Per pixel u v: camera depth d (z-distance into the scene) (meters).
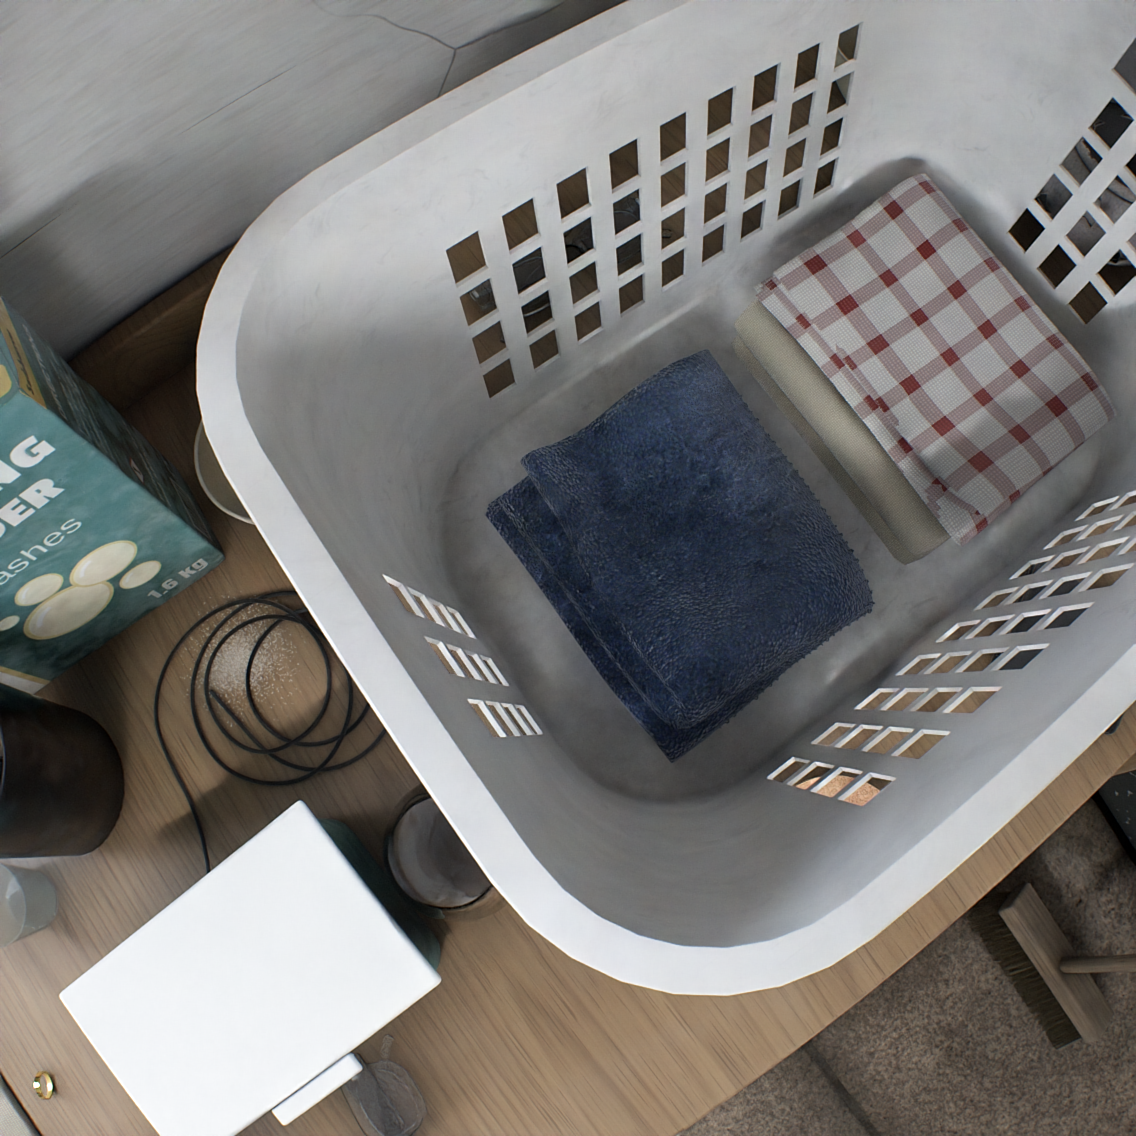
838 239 0.630
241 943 0.521
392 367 0.545
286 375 0.452
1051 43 0.543
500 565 0.659
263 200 0.624
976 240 0.622
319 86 0.562
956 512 0.590
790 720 0.636
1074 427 0.584
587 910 0.357
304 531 0.388
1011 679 0.450
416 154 0.433
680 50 0.475
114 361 0.634
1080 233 0.660
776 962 0.352
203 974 0.517
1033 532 0.663
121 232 0.564
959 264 0.615
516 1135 0.581
